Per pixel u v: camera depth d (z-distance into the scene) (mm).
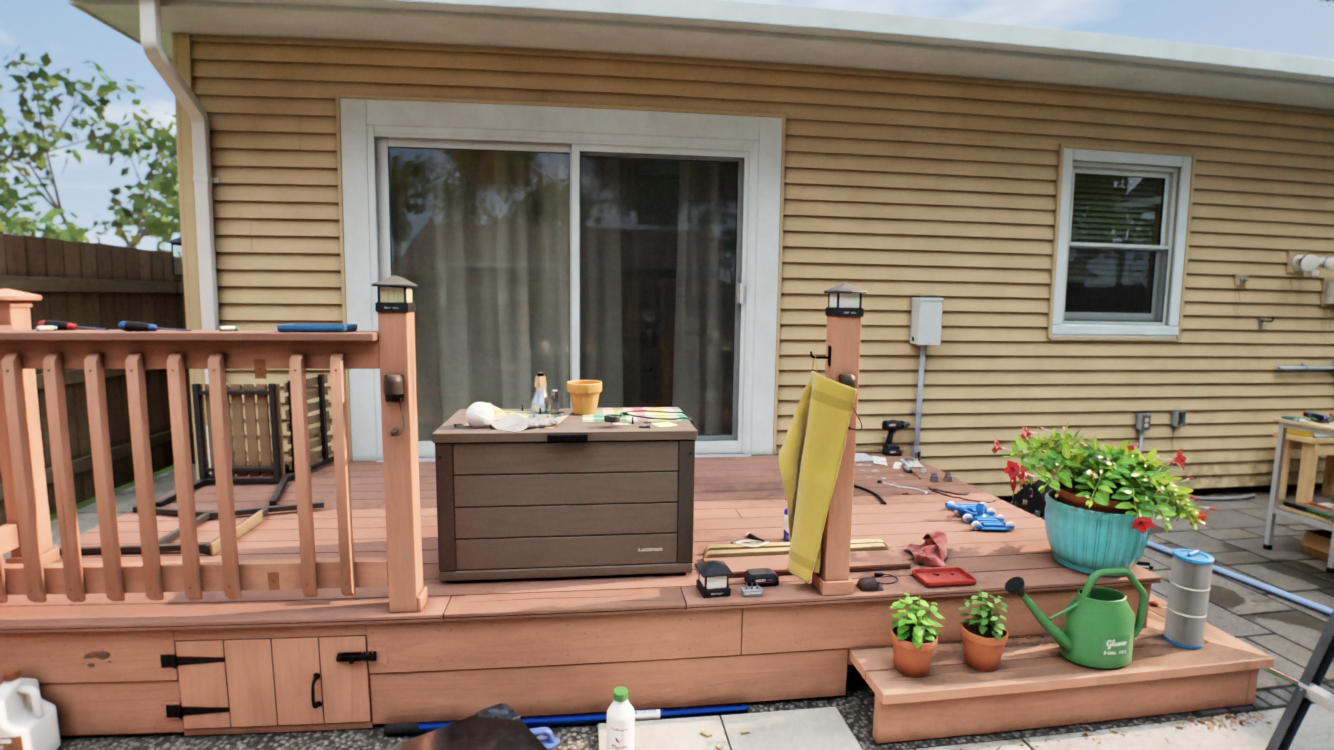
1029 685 2115
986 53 3865
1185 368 4735
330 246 3907
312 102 3810
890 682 2115
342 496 2006
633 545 2393
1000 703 2140
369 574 2077
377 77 3832
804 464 2238
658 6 3495
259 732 2091
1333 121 4685
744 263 4231
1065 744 2091
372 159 3869
